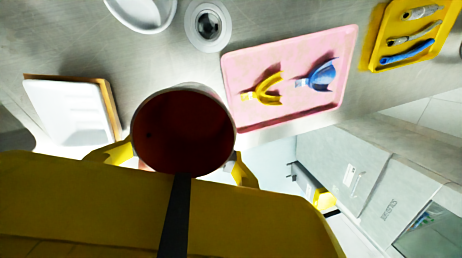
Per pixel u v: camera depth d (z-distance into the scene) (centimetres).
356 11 27.6
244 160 162.4
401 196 71.1
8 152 7.7
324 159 121.0
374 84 36.6
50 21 20.2
